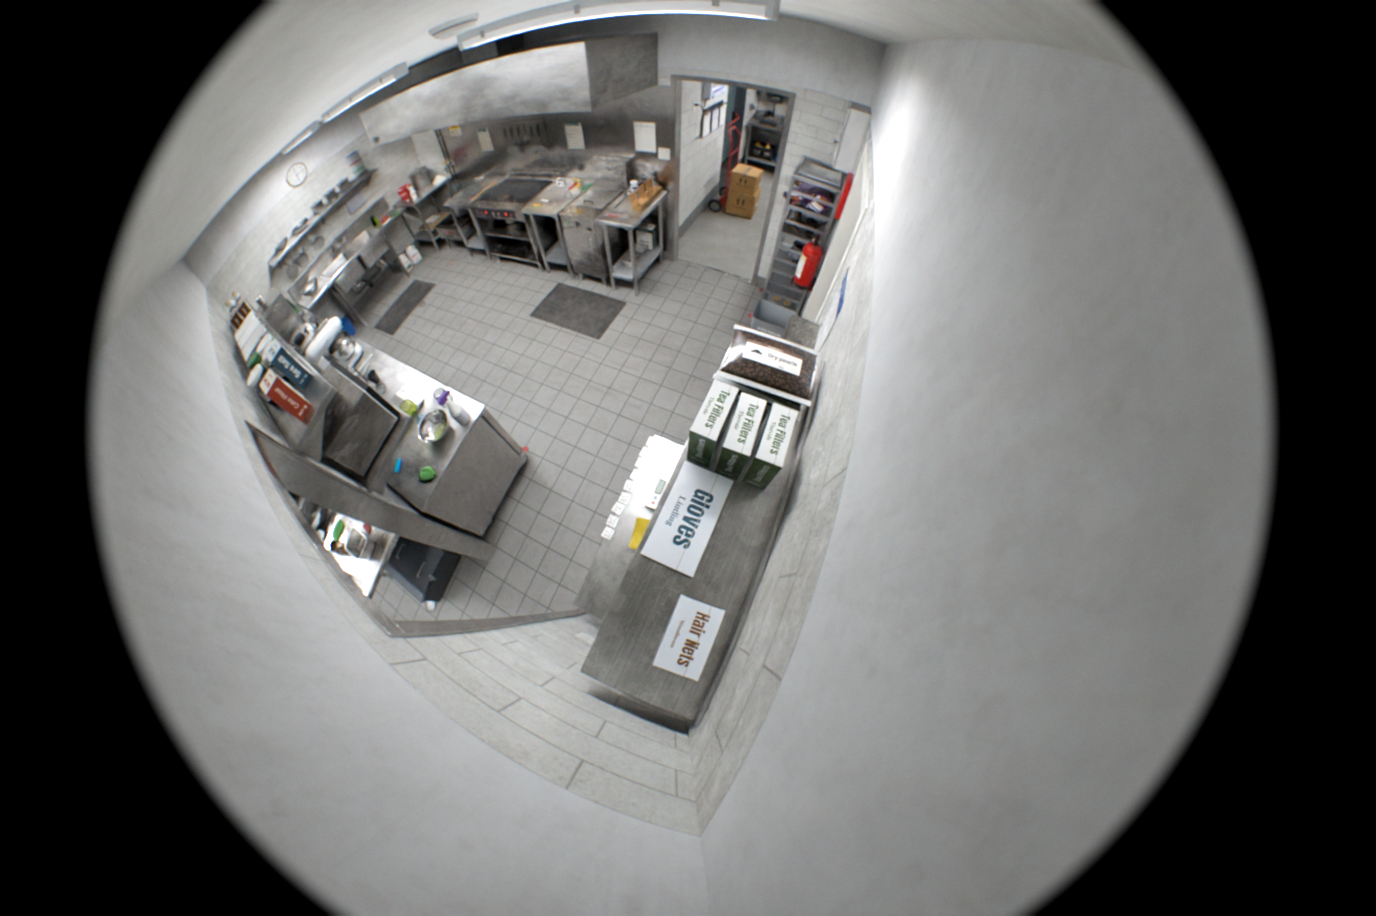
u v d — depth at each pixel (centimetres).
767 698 35.9
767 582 65.3
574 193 298.9
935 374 29.0
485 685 45.0
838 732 19.3
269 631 16.9
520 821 18.3
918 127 47.0
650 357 318.9
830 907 5.6
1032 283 15.4
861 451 43.9
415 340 329.8
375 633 36.7
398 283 378.6
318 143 170.6
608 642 67.8
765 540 78.6
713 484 77.6
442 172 346.3
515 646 71.9
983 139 21.4
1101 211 7.5
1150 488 5.0
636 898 12.0
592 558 241.9
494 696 43.0
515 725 37.7
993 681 9.7
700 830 26.1
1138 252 5.4
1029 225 15.4
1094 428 9.1
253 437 52.6
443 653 46.7
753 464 73.6
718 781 32.5
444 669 41.7
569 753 36.9
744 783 26.5
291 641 19.2
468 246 369.0
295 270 232.6
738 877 13.8
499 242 371.8
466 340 327.9
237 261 143.0
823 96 171.6
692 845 22.8
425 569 201.3
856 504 38.9
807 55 147.1
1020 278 16.9
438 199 397.3
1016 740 6.2
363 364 204.6
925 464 26.2
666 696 62.9
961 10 9.8
